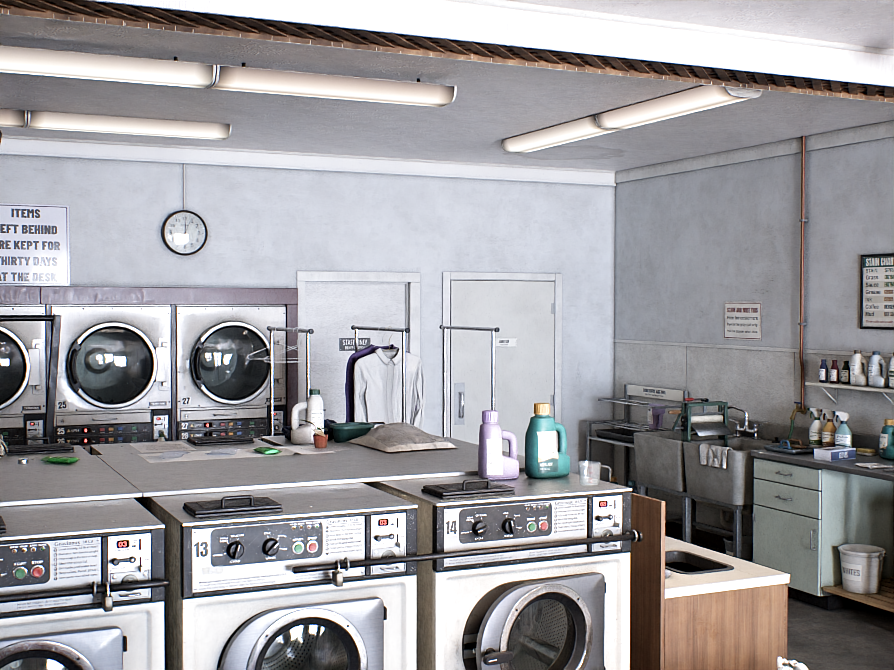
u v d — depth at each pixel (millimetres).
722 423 8236
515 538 3417
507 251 9582
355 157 8967
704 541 8921
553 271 9771
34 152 7995
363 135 7872
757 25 4740
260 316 8696
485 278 9488
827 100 6485
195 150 8460
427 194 9266
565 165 9564
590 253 9919
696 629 3734
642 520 3760
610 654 3578
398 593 3274
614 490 3546
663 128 7533
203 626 3042
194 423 8507
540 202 9701
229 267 8607
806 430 7868
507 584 3418
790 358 8038
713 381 8808
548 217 9737
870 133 7331
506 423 9608
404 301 9291
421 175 9210
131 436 8319
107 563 2918
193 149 8454
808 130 7609
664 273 9363
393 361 7199
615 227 10002
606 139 8043
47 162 8050
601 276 9972
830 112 6892
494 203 9520
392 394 7245
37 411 8046
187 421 8485
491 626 3294
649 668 3732
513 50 4571
